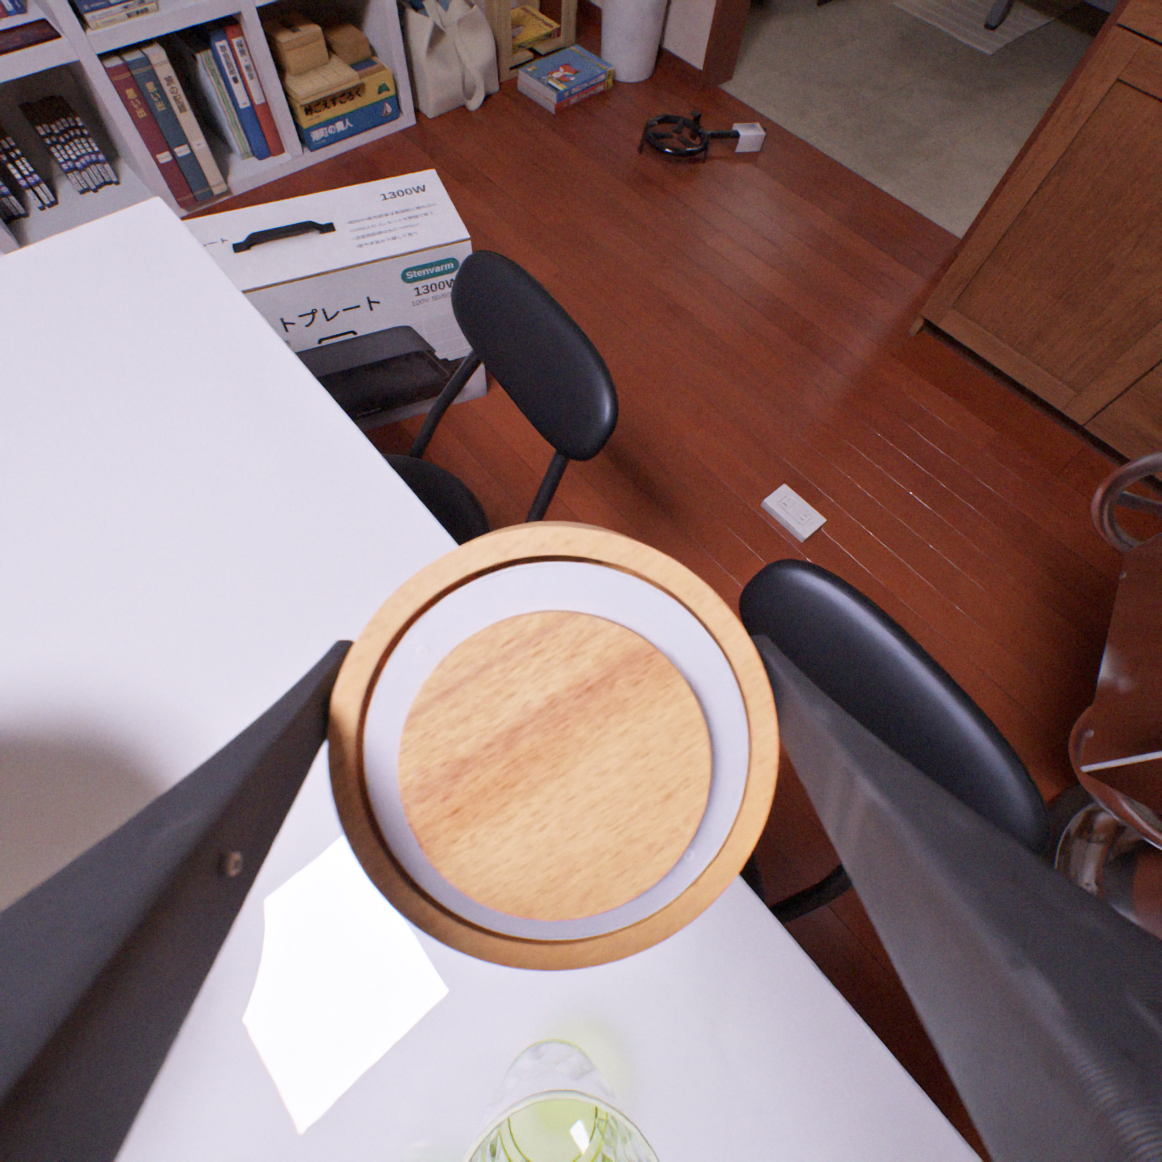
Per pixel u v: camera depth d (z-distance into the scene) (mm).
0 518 493
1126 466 706
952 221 1847
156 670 444
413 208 1131
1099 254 1216
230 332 591
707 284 1675
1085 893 65
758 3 2406
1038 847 450
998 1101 58
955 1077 64
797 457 1427
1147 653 588
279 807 92
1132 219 1149
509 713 104
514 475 1369
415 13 1784
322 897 386
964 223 1845
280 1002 361
